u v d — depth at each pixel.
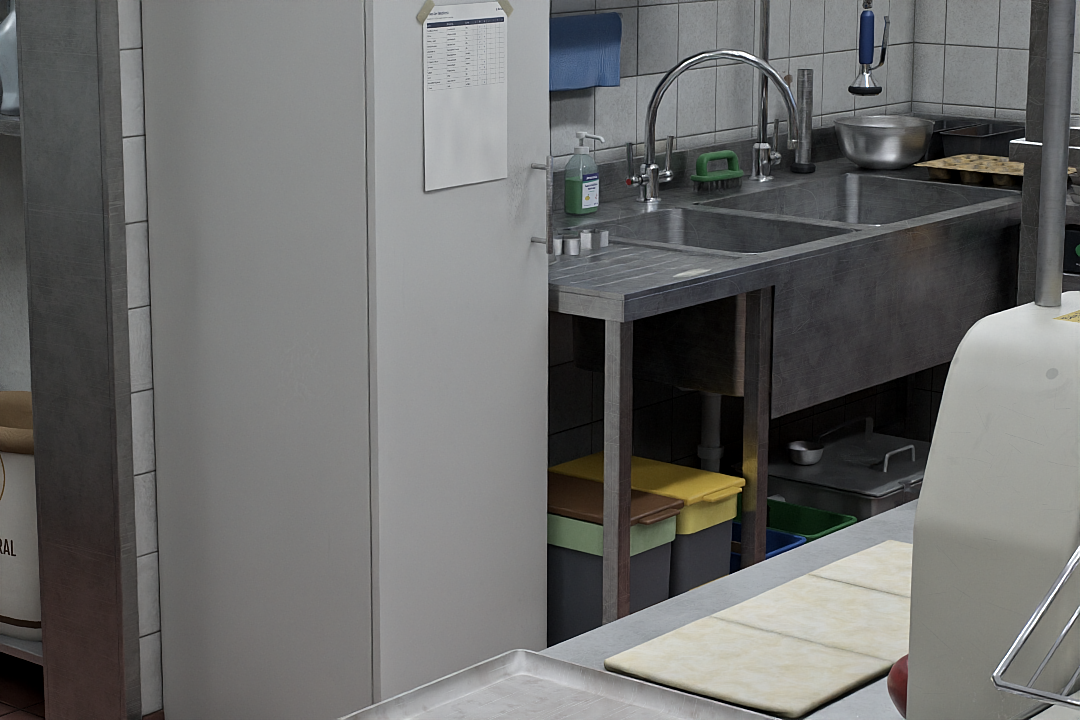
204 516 4.173
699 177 5.261
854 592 2.431
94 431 4.174
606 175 5.121
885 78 5.994
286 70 3.868
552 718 2.098
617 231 4.909
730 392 4.573
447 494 4.029
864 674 2.190
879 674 2.204
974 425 1.840
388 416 3.886
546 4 4.057
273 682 4.127
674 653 2.244
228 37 3.942
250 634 4.145
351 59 3.772
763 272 4.406
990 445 1.829
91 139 4.054
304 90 3.850
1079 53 5.792
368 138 3.779
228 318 4.052
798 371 4.558
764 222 4.916
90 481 4.203
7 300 5.067
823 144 5.777
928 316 4.919
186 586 4.234
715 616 2.353
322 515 3.982
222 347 4.073
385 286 3.837
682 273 4.274
